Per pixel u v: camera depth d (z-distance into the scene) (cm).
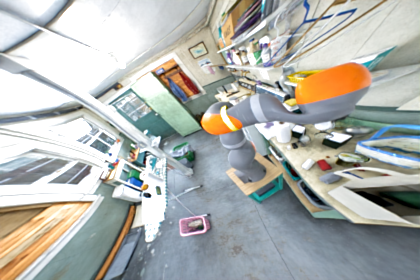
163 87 231.2
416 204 49.5
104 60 126.4
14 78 107.3
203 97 308.7
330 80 25.0
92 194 183.3
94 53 109.4
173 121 300.7
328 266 95.1
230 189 181.7
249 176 98.9
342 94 25.0
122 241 177.6
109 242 174.9
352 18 65.0
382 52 56.3
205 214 162.2
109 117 123.5
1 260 131.2
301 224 109.9
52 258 145.0
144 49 154.5
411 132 67.6
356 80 24.2
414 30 56.6
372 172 60.7
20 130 171.1
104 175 206.6
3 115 172.3
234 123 47.2
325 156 74.3
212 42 208.3
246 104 42.6
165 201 110.5
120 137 323.8
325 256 97.2
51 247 143.2
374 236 97.1
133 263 154.6
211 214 160.4
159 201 113.1
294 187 129.8
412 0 55.9
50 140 182.7
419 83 59.9
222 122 48.1
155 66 223.3
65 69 113.6
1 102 138.3
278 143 103.5
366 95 70.1
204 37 201.3
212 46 213.1
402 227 97.5
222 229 136.6
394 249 93.5
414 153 61.4
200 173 230.7
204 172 228.6
